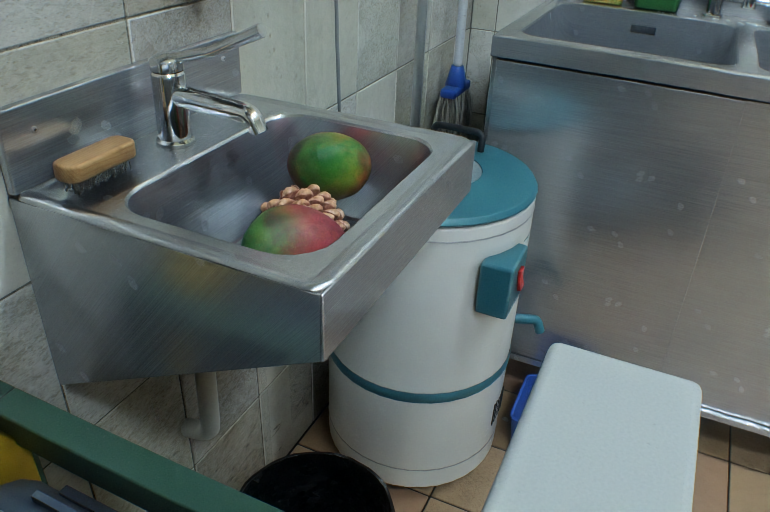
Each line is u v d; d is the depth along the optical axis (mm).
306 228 646
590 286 1459
